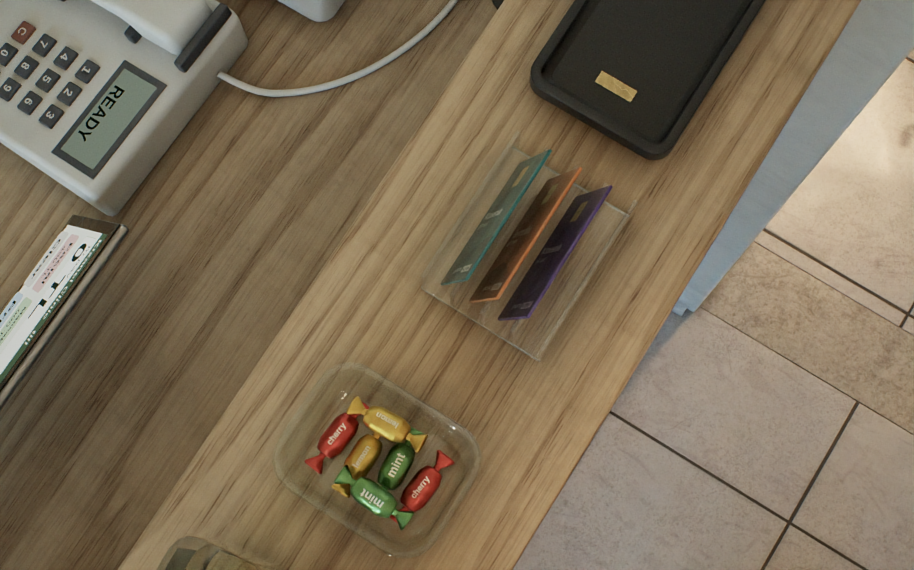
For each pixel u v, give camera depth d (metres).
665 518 1.690
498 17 0.773
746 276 1.763
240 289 0.993
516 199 0.688
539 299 0.676
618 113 0.748
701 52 0.757
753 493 1.697
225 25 0.980
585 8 0.760
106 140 0.959
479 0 1.046
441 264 0.739
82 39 0.996
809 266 1.766
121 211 1.007
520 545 0.703
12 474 0.961
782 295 1.757
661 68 0.754
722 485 1.699
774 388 1.728
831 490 1.697
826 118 1.047
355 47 1.037
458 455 0.714
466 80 0.764
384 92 1.028
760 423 1.718
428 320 0.731
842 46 0.937
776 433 1.715
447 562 0.701
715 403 1.724
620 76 0.753
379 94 1.028
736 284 1.761
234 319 0.987
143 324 0.987
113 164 0.955
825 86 1.002
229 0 1.047
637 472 1.704
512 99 0.761
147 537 0.705
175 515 0.707
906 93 1.822
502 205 0.711
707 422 1.718
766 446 1.711
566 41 0.757
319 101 1.027
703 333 1.746
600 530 1.687
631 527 1.688
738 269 1.766
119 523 0.953
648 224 0.743
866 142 1.806
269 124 1.023
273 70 1.033
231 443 0.716
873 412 1.720
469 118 0.759
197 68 0.976
